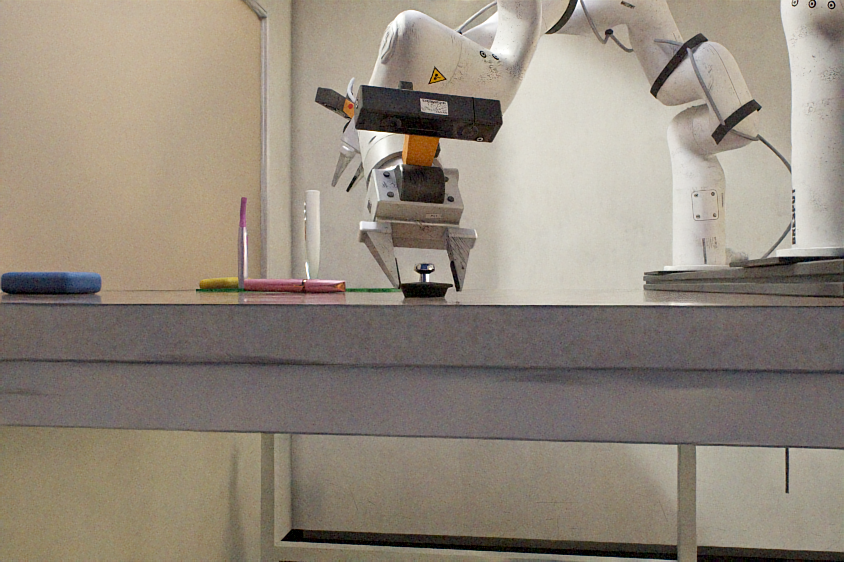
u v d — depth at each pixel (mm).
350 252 2590
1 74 1057
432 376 406
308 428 416
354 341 402
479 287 2534
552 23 1375
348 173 2591
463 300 506
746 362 375
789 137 2410
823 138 758
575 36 2495
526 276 2515
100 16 1299
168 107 1541
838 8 747
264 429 420
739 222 2429
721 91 1351
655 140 2462
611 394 393
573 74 2495
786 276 748
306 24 2609
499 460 2526
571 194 2496
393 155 707
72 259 1220
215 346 413
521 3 753
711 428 386
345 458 2592
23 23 1103
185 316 415
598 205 2485
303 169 2611
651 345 381
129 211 1392
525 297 630
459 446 2543
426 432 407
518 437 400
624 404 392
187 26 1625
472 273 2537
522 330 390
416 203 671
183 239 1606
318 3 2604
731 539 2432
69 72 1212
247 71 1966
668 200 2457
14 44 1084
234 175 1880
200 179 1688
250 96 1986
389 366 410
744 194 2428
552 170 2504
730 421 385
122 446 1510
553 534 2503
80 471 1367
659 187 2461
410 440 2563
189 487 1814
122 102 1368
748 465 2426
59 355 426
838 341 369
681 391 389
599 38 1412
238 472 2126
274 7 2436
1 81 1057
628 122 2473
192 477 1830
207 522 1917
